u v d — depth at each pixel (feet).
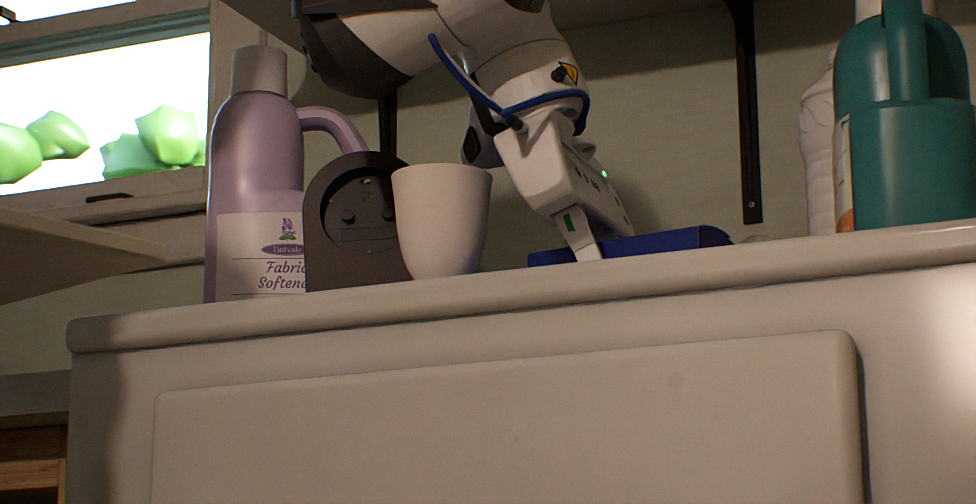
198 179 8.520
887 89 5.044
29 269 4.076
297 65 8.254
